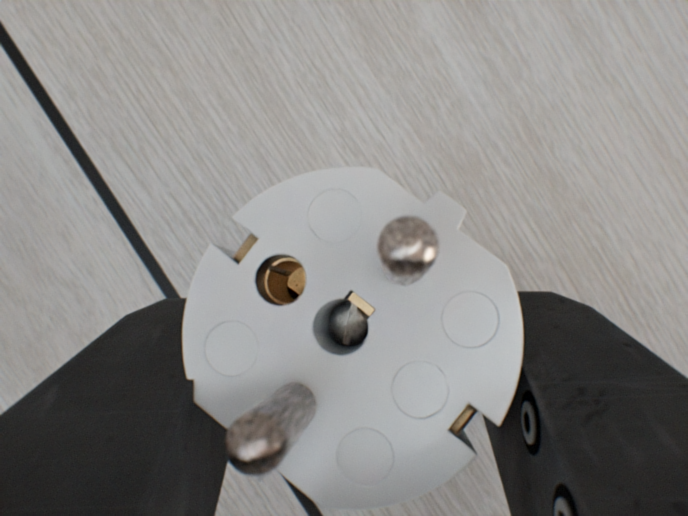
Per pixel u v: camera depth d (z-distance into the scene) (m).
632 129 0.168
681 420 0.072
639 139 0.168
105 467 0.066
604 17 0.165
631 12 0.164
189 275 0.183
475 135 0.171
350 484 0.077
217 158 0.177
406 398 0.078
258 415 0.057
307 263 0.080
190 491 0.077
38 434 0.071
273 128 0.175
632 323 0.175
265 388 0.079
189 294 0.081
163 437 0.070
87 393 0.078
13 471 0.066
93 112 0.178
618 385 0.078
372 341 0.079
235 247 0.181
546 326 0.090
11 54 0.177
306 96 0.173
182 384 0.079
